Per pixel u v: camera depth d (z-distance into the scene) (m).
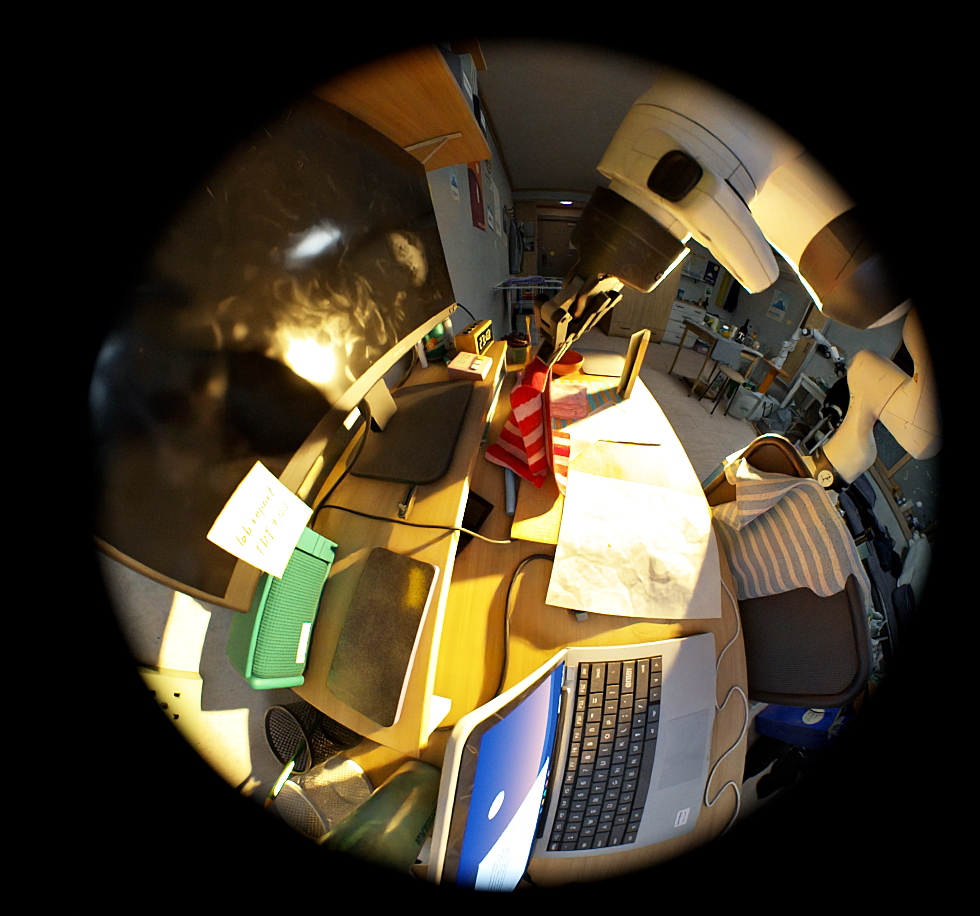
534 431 0.282
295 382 0.091
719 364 2.538
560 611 0.225
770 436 0.208
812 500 0.120
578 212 2.342
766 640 0.124
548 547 0.281
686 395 1.819
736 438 1.397
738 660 0.129
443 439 0.256
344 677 0.092
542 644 0.200
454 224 0.509
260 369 0.065
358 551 0.177
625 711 0.123
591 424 0.434
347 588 0.151
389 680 0.099
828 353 0.653
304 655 0.093
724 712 0.087
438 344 0.412
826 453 0.170
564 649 0.179
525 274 2.850
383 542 0.185
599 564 0.249
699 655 0.145
